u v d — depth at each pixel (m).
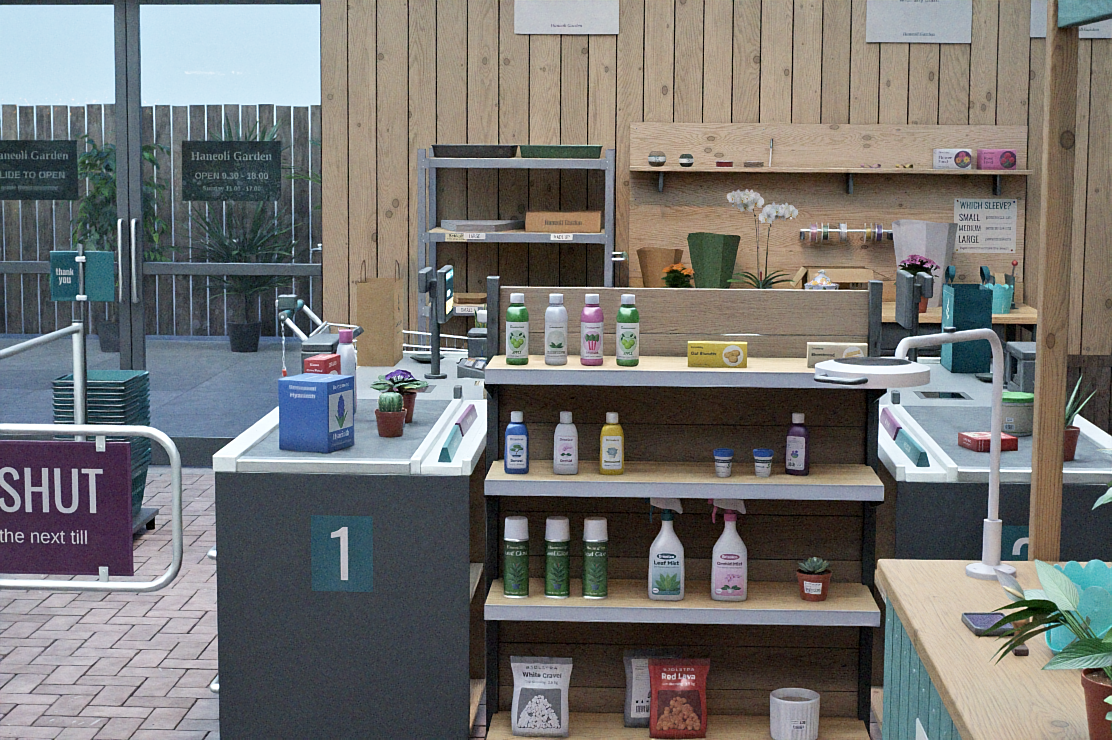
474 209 9.312
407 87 9.257
